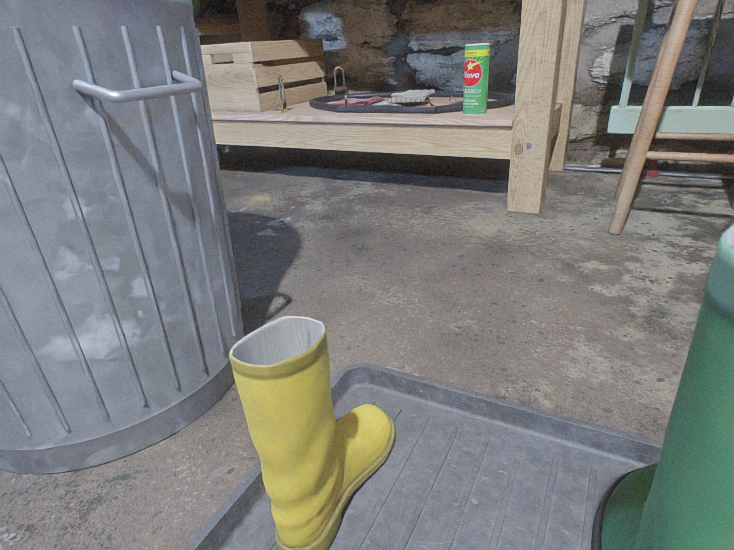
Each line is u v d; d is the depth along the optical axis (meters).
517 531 0.470
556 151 1.633
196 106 0.555
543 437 0.577
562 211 1.295
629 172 1.072
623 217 1.107
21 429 0.536
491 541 0.460
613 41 1.561
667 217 1.212
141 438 0.591
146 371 0.563
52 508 0.530
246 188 1.687
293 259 1.107
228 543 0.476
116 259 0.496
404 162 1.906
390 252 1.112
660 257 1.009
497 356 0.732
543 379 0.678
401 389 0.659
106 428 0.562
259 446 0.386
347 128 1.460
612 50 1.561
